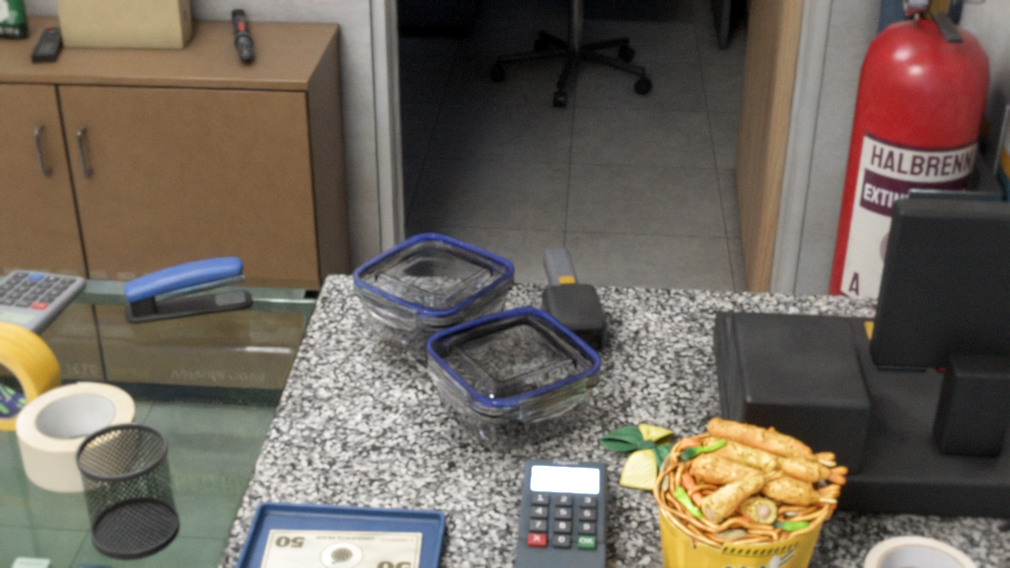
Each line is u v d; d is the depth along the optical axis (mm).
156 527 1251
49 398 1350
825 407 1218
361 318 1583
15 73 2597
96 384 1373
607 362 1505
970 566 1177
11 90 2617
